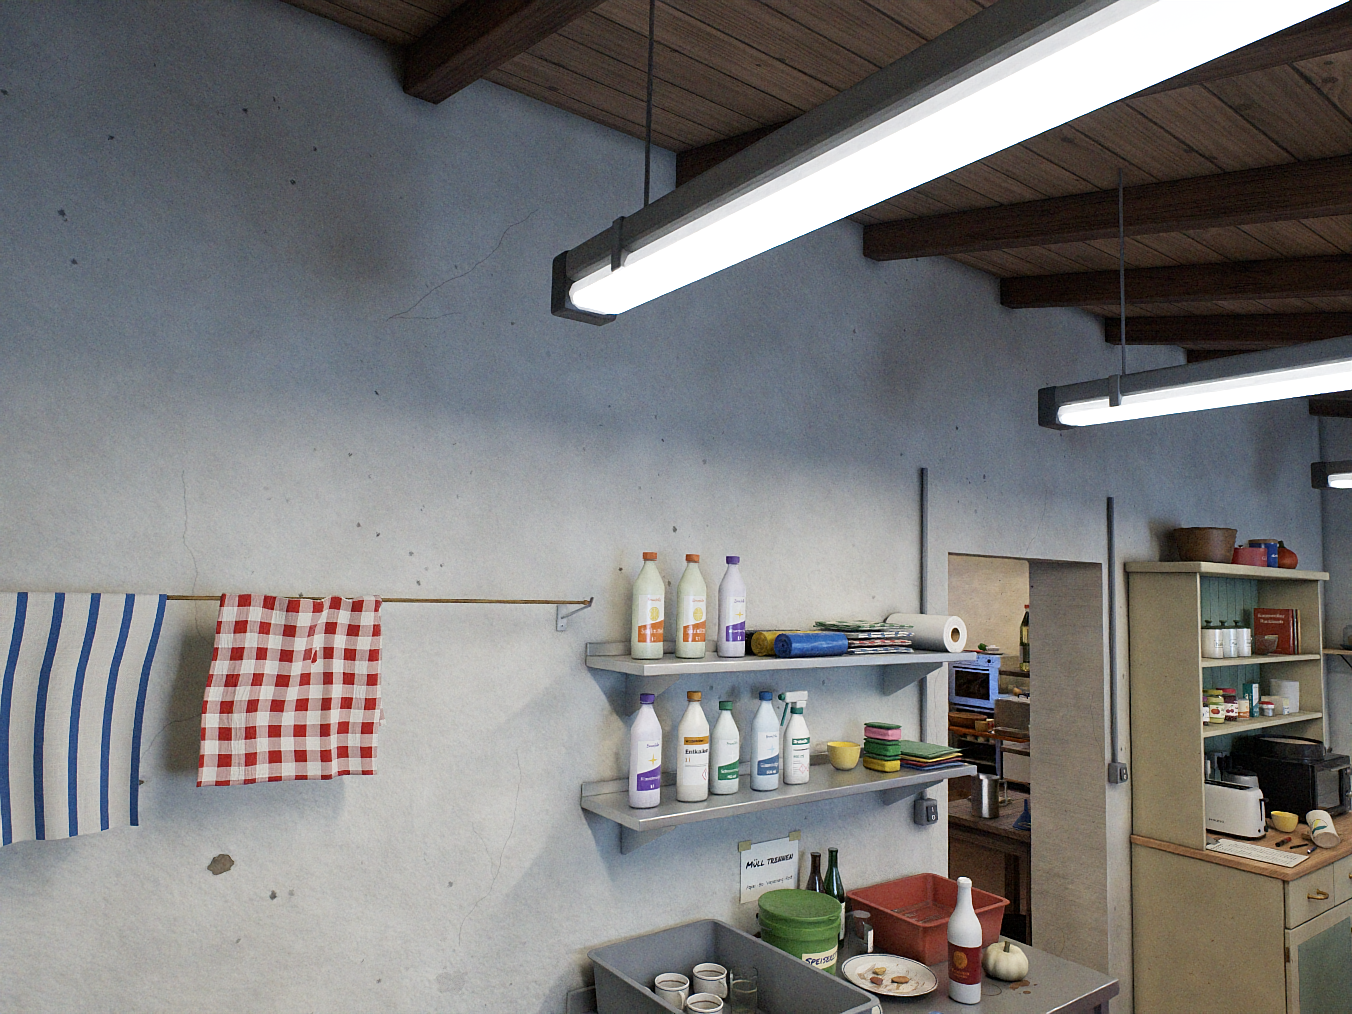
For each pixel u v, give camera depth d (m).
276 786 1.704
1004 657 8.703
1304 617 4.229
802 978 1.987
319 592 1.770
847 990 1.887
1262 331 3.198
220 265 1.695
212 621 1.654
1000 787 8.470
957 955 2.159
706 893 2.300
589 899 2.095
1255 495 4.482
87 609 1.424
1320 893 3.265
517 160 2.087
